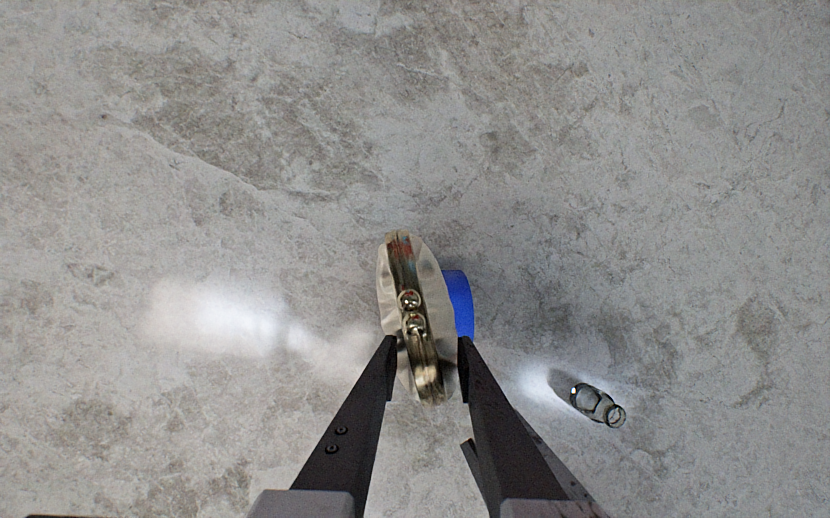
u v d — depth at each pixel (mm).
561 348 463
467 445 139
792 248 509
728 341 495
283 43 419
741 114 499
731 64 497
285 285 418
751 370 500
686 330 487
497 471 88
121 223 396
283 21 419
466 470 446
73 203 389
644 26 480
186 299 404
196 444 405
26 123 384
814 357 514
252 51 414
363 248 430
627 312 475
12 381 381
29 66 384
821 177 516
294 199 420
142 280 398
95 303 392
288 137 419
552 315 462
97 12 393
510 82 455
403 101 437
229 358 410
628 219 476
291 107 420
